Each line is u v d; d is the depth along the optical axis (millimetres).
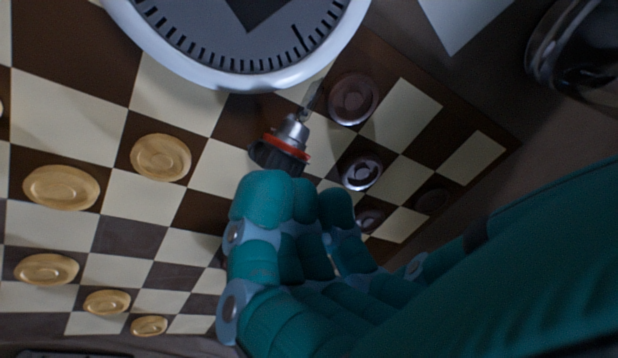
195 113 150
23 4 110
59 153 149
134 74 131
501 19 154
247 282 63
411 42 151
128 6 90
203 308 280
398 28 145
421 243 291
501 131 206
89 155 153
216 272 246
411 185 224
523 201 73
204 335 318
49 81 127
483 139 207
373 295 100
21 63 121
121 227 190
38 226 176
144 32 96
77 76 128
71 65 124
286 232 100
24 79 125
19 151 144
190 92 142
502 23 155
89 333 264
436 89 171
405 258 305
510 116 201
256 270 67
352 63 150
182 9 94
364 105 161
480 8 147
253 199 78
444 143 202
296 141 142
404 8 139
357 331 61
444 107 181
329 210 122
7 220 169
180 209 191
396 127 184
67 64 124
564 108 207
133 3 91
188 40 100
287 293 62
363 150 190
